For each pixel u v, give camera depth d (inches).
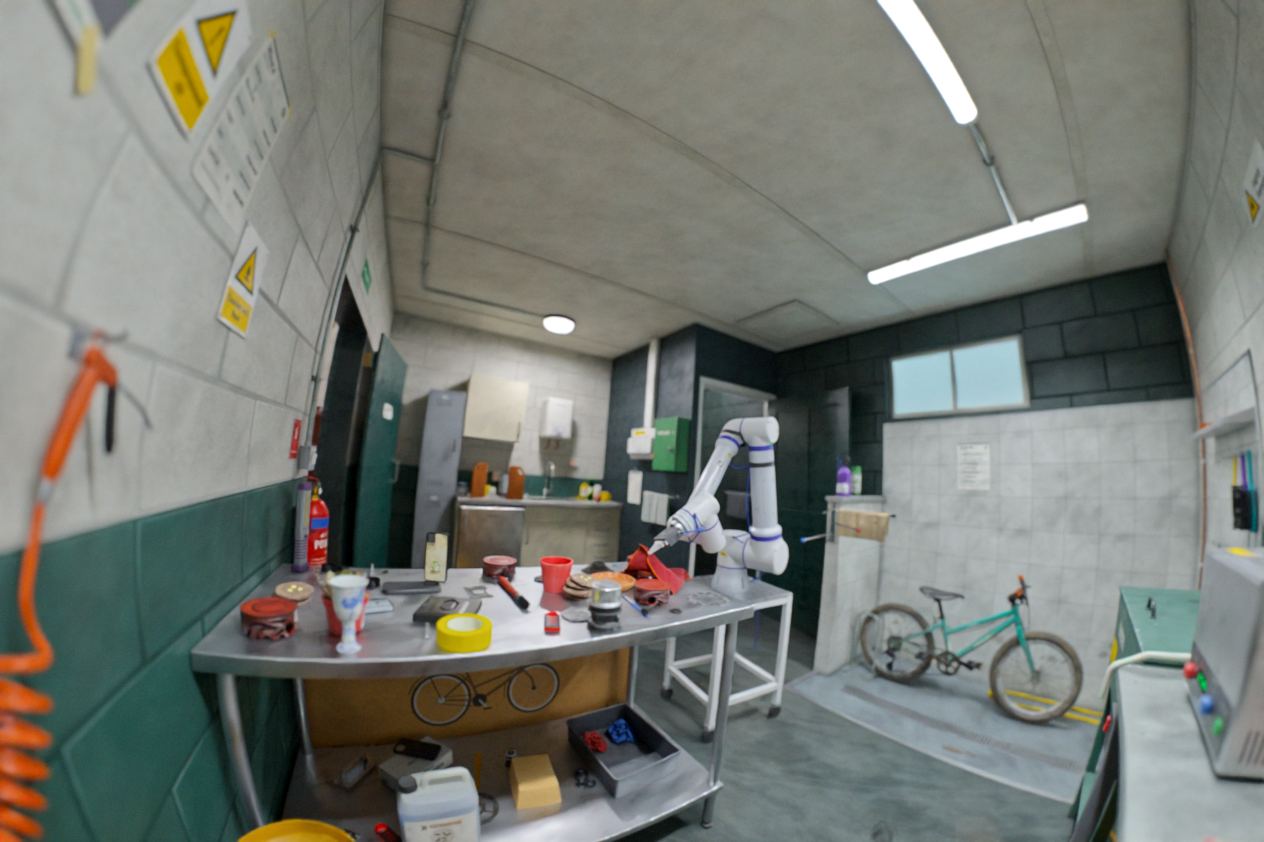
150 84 7.29
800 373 134.71
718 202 65.03
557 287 104.51
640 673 84.97
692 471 117.86
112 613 9.56
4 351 4.04
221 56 10.77
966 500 82.57
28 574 4.40
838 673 84.01
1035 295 71.46
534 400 152.73
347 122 33.75
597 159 56.50
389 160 54.50
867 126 43.34
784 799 44.58
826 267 82.10
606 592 35.00
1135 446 50.30
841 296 94.82
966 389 88.73
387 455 104.03
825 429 117.45
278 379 33.38
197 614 18.02
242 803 15.81
